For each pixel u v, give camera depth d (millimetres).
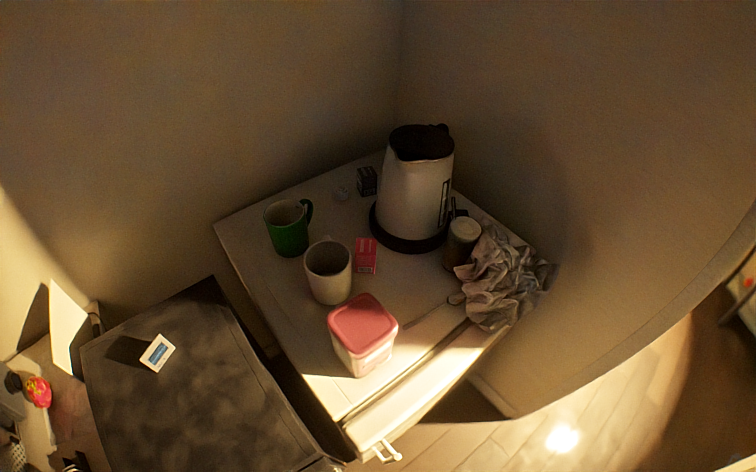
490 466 980
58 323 391
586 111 467
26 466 222
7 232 344
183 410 344
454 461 1005
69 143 389
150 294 704
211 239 748
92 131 413
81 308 566
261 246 644
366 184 735
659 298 468
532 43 484
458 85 672
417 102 805
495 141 667
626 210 478
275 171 759
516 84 556
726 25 171
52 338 348
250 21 493
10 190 322
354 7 602
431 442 1063
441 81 706
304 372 467
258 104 619
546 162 585
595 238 559
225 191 696
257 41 528
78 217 470
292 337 508
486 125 666
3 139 269
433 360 494
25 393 362
